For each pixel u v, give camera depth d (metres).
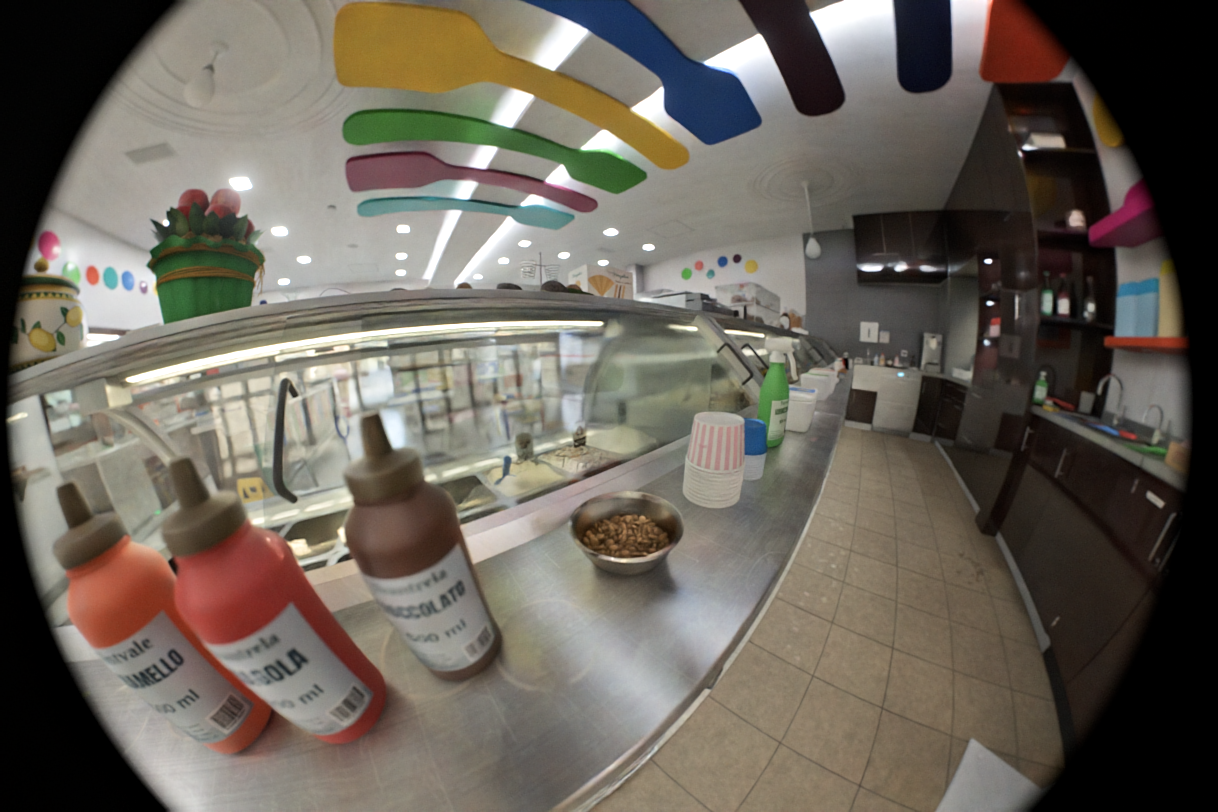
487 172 2.022
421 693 0.114
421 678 0.125
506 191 2.504
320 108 0.777
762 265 4.153
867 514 1.397
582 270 0.955
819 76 0.717
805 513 0.298
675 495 0.381
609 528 0.277
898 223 2.021
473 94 1.190
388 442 0.118
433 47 0.612
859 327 3.161
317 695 0.060
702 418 0.370
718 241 4.374
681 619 0.186
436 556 0.116
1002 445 0.787
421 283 5.776
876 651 0.573
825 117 1.118
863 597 0.835
